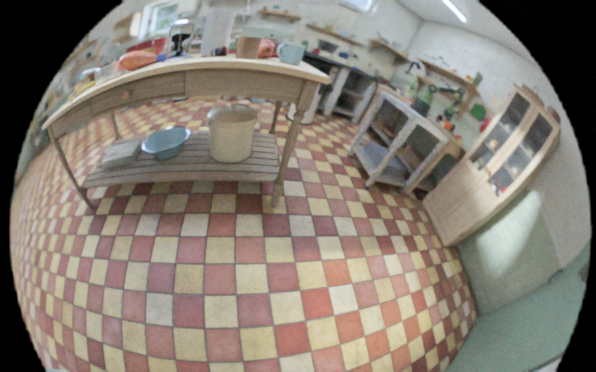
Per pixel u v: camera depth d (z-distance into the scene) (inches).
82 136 33.23
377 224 50.39
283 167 32.65
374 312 35.11
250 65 14.83
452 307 42.22
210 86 16.67
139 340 18.58
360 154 60.54
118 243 25.42
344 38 59.09
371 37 56.64
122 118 47.41
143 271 25.39
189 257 30.34
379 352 30.11
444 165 63.84
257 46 14.57
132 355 16.27
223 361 22.73
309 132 70.43
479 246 48.68
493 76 20.14
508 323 22.34
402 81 74.76
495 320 30.19
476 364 20.82
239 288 30.54
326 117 88.64
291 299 32.22
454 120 51.99
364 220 49.54
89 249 20.99
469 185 44.17
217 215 37.05
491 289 40.43
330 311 32.92
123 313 19.56
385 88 64.89
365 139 86.50
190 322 24.36
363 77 76.95
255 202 41.90
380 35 49.34
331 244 41.68
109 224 26.16
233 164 37.44
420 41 46.85
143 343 18.67
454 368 26.71
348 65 62.73
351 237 44.63
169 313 23.71
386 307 36.53
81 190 19.46
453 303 43.27
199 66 12.89
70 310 11.62
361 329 32.29
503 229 37.48
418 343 32.97
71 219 20.23
